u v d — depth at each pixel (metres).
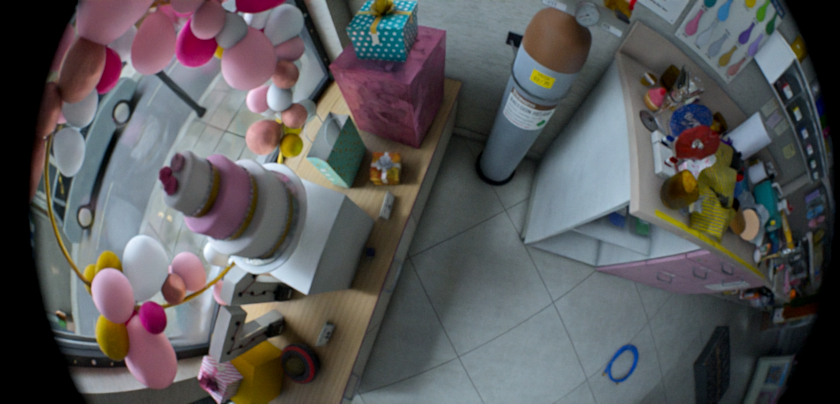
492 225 1.303
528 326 1.125
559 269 1.216
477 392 1.016
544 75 0.593
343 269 0.674
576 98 0.875
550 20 0.471
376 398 1.005
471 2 0.662
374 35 0.535
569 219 0.755
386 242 0.823
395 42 0.555
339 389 0.652
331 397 0.639
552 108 0.728
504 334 1.117
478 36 0.793
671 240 0.621
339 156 0.741
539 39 0.517
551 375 1.022
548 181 1.099
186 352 0.486
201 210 0.256
